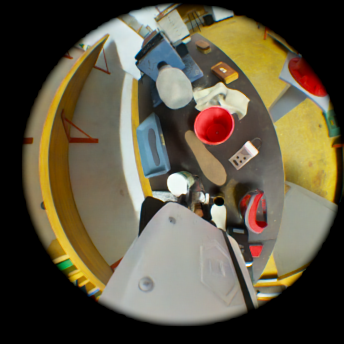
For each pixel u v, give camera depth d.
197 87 0.276
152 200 0.074
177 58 0.154
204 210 0.122
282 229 0.325
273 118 0.361
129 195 0.389
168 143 0.382
